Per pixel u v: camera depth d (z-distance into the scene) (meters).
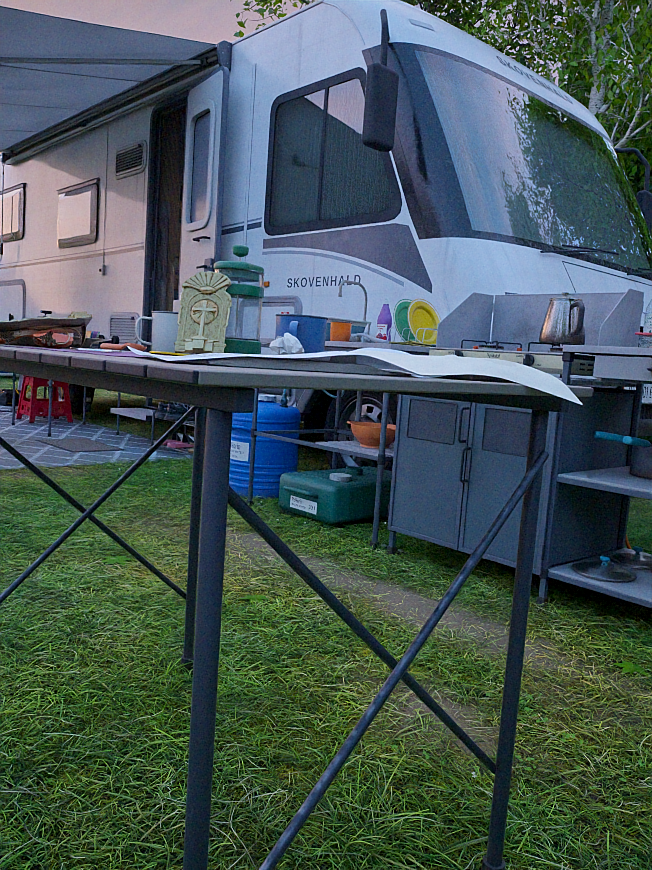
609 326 2.283
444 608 0.813
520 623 0.951
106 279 5.837
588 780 1.262
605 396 2.323
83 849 0.999
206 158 4.523
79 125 6.120
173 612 1.910
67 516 2.872
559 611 2.141
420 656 1.714
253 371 0.561
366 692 1.534
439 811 1.151
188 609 1.571
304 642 1.782
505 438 2.255
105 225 5.828
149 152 5.252
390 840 1.069
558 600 2.228
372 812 1.089
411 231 3.422
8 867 0.965
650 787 1.260
